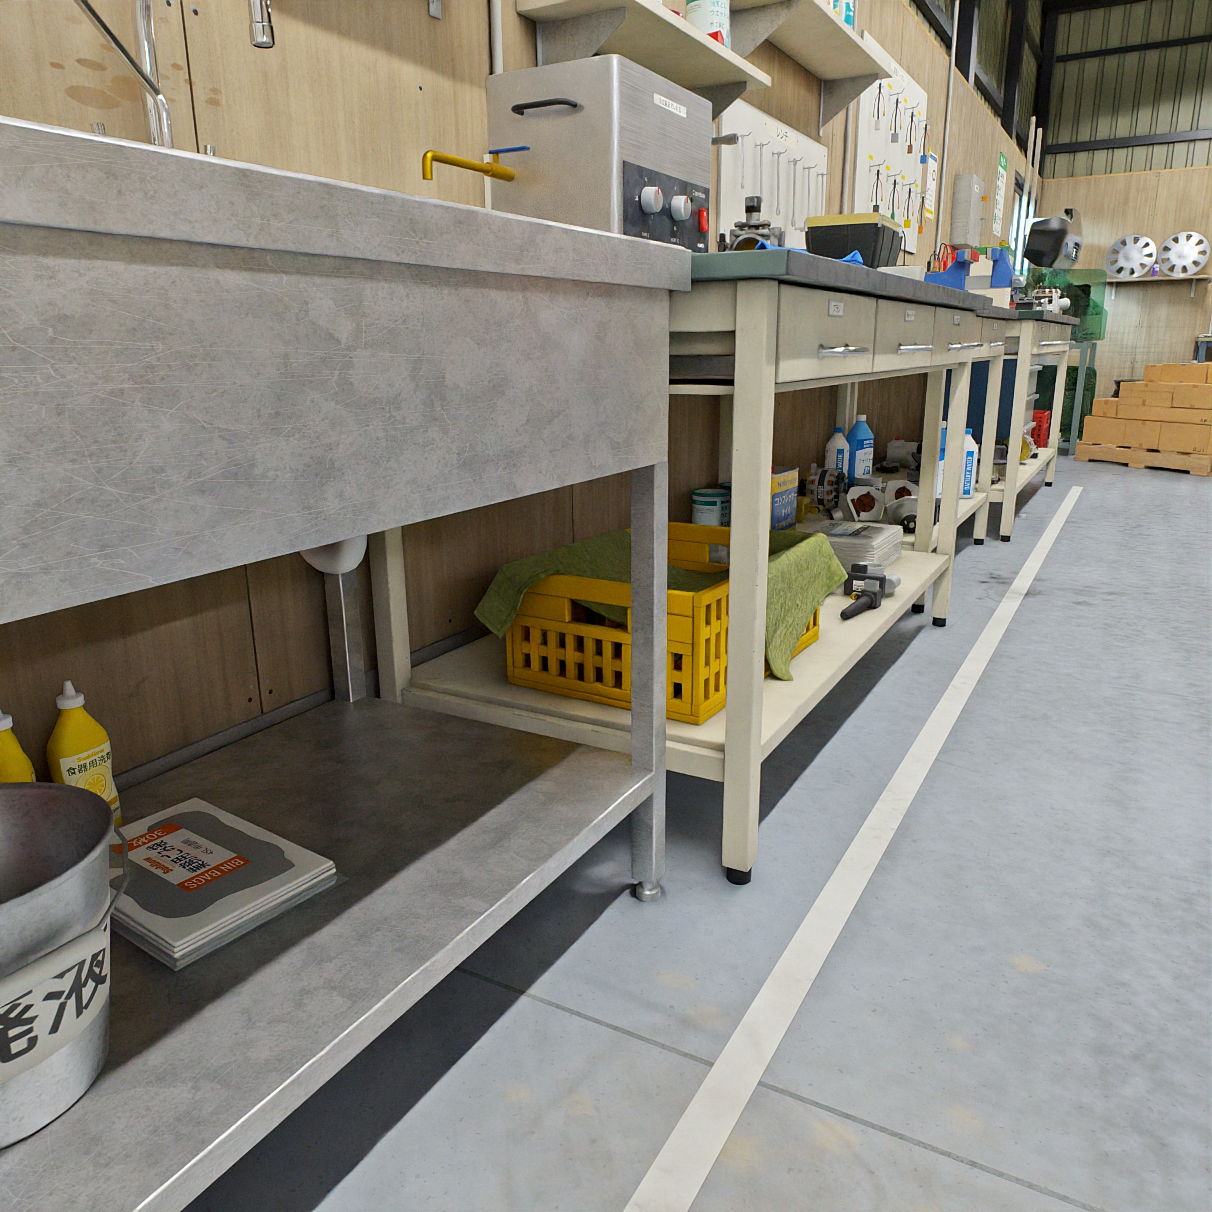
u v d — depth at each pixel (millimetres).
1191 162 8037
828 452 3495
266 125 1320
